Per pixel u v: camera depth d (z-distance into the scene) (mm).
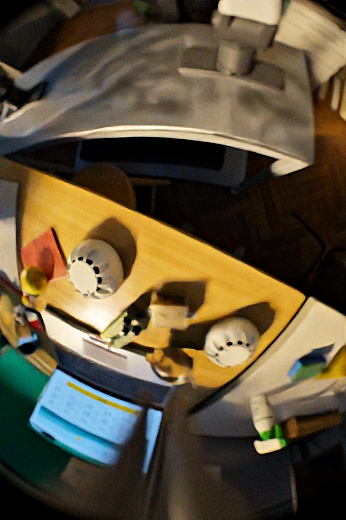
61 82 193
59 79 190
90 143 580
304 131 190
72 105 213
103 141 575
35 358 407
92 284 208
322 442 330
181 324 228
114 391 339
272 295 234
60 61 169
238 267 229
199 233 960
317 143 707
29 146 245
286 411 367
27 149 263
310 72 419
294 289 230
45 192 229
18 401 261
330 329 253
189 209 931
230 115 204
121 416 287
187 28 140
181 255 233
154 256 237
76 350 303
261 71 158
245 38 79
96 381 336
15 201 234
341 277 477
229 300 243
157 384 301
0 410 173
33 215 244
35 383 380
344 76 361
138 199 945
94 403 296
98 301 272
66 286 274
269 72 156
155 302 228
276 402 342
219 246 967
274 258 947
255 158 809
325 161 731
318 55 260
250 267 227
